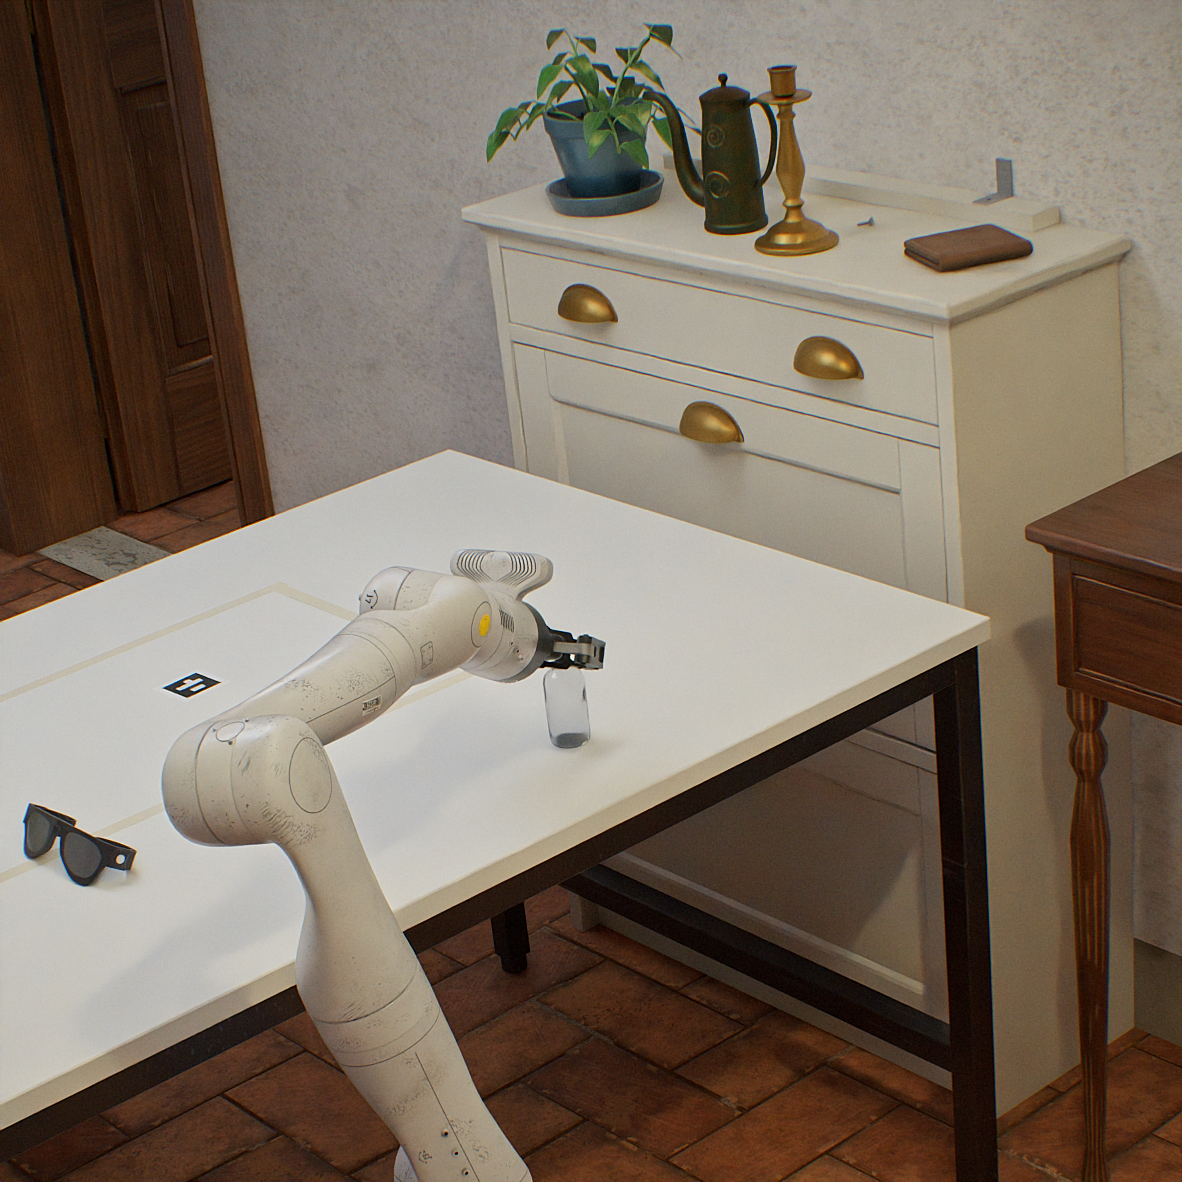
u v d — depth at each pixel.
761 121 3.205
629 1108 3.266
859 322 2.805
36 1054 2.122
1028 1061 3.159
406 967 1.979
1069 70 2.805
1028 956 3.097
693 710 2.557
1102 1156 2.968
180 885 2.355
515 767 2.490
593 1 3.356
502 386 3.823
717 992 3.486
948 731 2.721
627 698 2.599
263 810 1.856
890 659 2.611
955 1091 2.930
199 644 2.845
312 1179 3.205
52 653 2.872
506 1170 2.082
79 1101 2.124
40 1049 2.128
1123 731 3.097
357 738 2.587
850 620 2.706
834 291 2.784
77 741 2.657
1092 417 2.897
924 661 2.627
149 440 5.348
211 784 1.866
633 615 2.780
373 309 4.003
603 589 2.853
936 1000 3.130
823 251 2.886
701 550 2.921
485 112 3.614
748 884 3.346
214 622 2.896
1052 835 3.061
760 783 3.250
